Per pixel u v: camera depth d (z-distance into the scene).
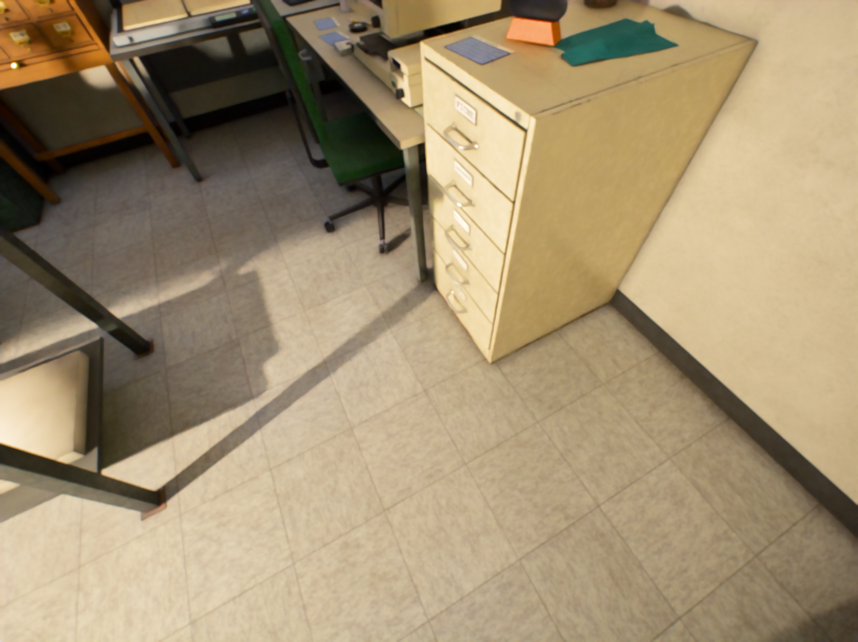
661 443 1.290
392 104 1.319
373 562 1.137
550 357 1.510
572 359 1.499
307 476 1.295
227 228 2.107
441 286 1.667
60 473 0.945
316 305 1.741
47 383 1.274
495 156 0.871
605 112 0.783
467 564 1.120
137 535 1.218
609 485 1.223
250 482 1.295
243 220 2.140
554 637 1.012
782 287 1.015
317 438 1.372
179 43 1.864
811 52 0.787
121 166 2.563
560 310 1.445
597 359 1.492
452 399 1.429
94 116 2.471
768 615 1.013
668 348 1.453
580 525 1.162
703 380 1.366
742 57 0.866
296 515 1.225
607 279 1.444
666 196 1.182
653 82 0.787
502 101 0.775
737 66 0.881
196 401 1.488
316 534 1.190
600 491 1.214
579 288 1.379
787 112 0.860
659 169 1.047
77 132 2.488
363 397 1.456
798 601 1.026
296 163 2.456
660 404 1.370
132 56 1.819
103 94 2.416
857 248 0.847
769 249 1.006
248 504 1.254
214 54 2.482
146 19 1.874
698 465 1.242
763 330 1.106
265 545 1.180
